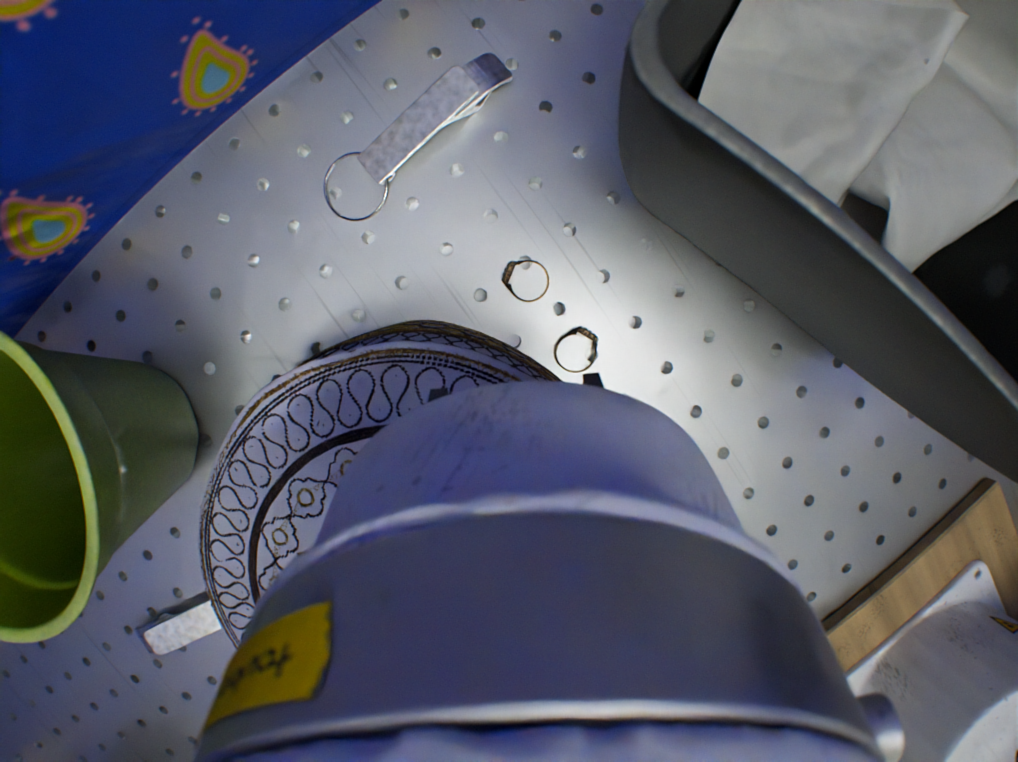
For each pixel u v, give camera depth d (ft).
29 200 0.596
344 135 0.792
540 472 0.244
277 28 0.671
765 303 0.825
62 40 0.441
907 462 0.858
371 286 0.820
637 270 0.818
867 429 0.850
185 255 0.823
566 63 0.780
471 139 0.794
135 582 0.880
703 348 0.833
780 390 0.841
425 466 0.266
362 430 0.581
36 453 0.727
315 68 0.778
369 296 0.822
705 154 0.310
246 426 0.603
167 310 0.822
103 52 0.494
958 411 0.401
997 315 0.579
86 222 0.736
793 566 0.887
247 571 0.603
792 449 0.853
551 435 0.270
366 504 0.261
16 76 0.435
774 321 0.828
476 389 0.331
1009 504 0.872
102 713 0.920
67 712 0.922
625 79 0.309
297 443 0.587
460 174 0.838
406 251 0.814
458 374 0.593
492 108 0.789
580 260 0.816
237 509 0.601
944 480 0.869
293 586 0.167
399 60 0.778
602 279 0.859
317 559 0.175
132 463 0.610
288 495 0.586
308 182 0.800
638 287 0.821
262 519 0.590
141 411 0.667
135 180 0.746
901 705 0.745
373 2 0.757
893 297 0.306
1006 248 0.602
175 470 0.749
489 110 0.789
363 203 0.805
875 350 0.453
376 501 0.257
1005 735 0.615
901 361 0.411
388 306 0.824
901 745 0.169
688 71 0.552
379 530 0.170
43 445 0.743
